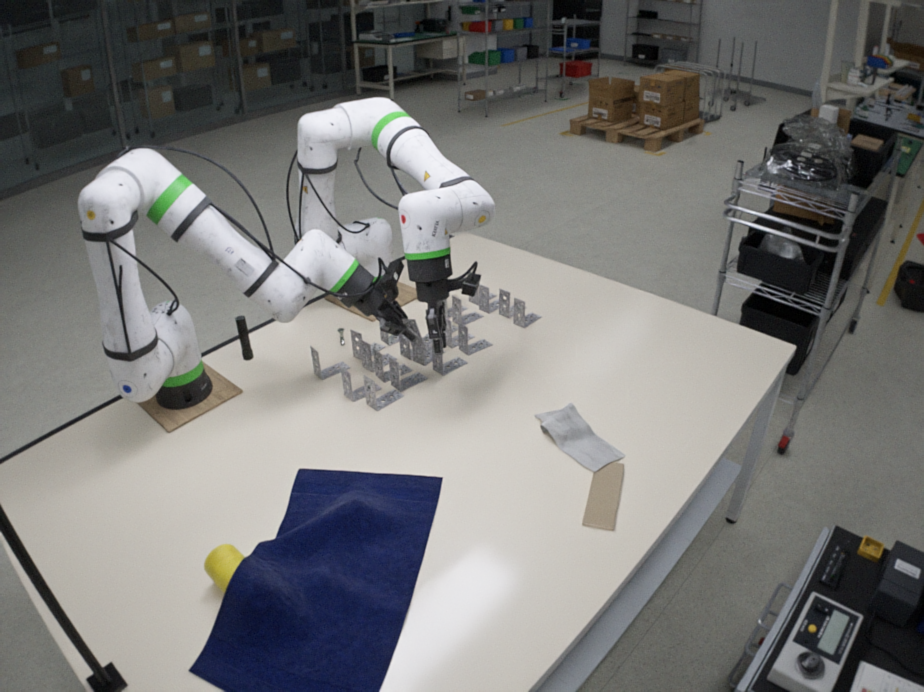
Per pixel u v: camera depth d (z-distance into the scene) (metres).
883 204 2.885
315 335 1.950
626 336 1.925
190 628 1.096
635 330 1.953
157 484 1.413
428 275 1.462
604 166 5.734
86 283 3.962
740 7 9.466
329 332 1.963
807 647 1.135
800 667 1.092
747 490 2.169
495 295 2.138
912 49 8.016
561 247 4.241
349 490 1.395
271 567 1.179
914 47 7.944
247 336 1.807
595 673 1.776
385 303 1.635
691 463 1.461
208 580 1.193
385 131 1.647
